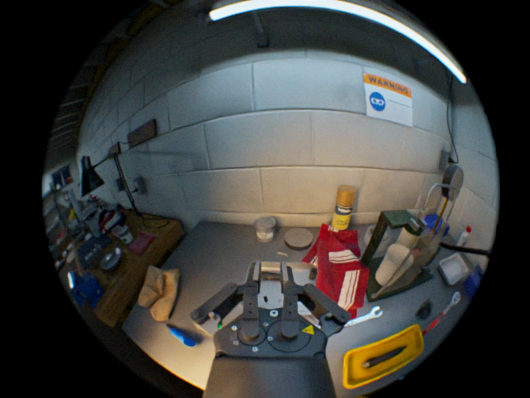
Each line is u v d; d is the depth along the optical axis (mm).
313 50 301
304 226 605
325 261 371
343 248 399
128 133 519
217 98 422
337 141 435
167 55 321
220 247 501
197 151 521
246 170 529
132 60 290
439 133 289
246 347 52
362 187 489
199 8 83
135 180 596
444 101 195
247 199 582
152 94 416
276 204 573
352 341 153
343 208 425
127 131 513
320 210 556
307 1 84
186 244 507
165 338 145
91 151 666
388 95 313
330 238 472
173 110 452
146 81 380
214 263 426
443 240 283
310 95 384
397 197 474
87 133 567
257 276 134
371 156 431
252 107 430
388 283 199
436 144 318
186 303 270
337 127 415
